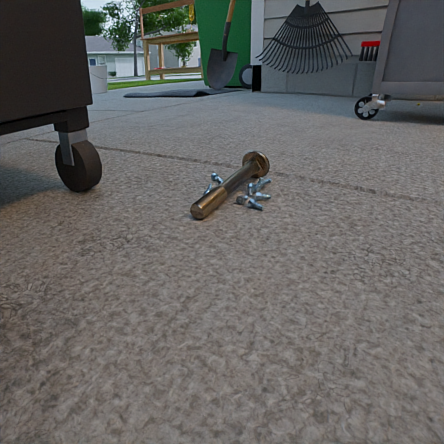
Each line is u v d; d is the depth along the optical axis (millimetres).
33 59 293
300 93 1819
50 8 292
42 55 300
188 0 5168
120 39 25788
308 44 1628
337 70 1638
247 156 424
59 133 386
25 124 321
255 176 431
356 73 1590
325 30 1548
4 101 282
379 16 1425
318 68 1631
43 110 318
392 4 746
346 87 1646
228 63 2136
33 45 289
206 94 1905
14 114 293
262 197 359
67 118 363
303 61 1730
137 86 3796
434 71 754
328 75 1678
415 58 768
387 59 807
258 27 1790
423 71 768
